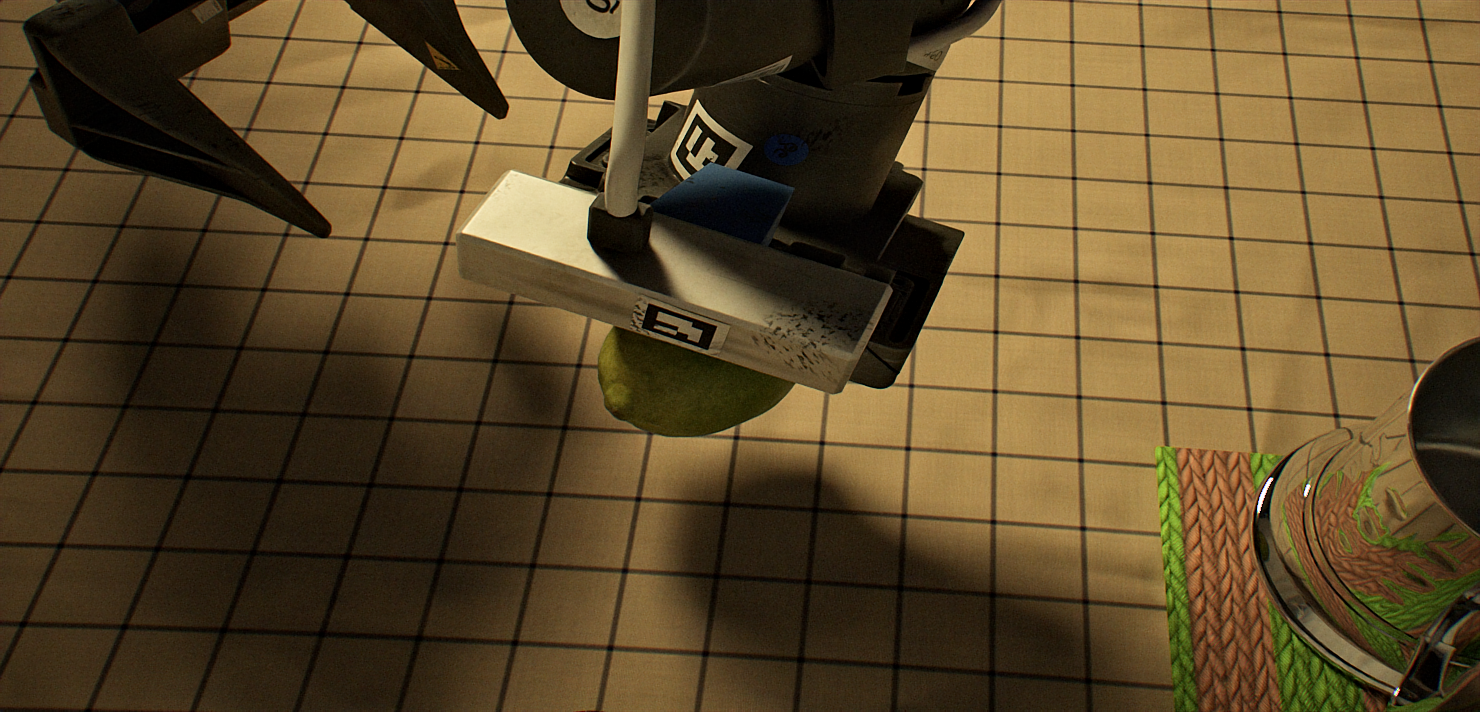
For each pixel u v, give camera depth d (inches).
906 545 21.15
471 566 20.83
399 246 23.99
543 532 21.14
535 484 21.57
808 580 20.81
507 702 19.77
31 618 20.35
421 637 20.25
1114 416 22.46
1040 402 22.57
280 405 22.25
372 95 25.88
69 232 24.03
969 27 15.68
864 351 15.88
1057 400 22.59
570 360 22.80
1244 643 20.33
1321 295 23.87
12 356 22.68
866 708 19.82
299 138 25.27
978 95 26.23
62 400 22.25
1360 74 26.75
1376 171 25.42
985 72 26.57
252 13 26.97
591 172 18.03
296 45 26.53
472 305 23.35
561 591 20.65
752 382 19.27
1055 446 22.13
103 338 22.88
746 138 16.16
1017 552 21.14
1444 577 17.60
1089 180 25.15
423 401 22.33
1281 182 25.23
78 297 23.31
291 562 20.83
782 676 20.03
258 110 25.62
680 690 19.90
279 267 23.70
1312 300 23.81
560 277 13.79
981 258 24.12
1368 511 18.41
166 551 20.91
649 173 16.86
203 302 23.29
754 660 20.15
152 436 21.93
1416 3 27.85
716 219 14.52
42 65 17.42
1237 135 25.83
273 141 25.22
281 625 20.32
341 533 21.09
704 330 13.77
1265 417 22.53
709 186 15.27
